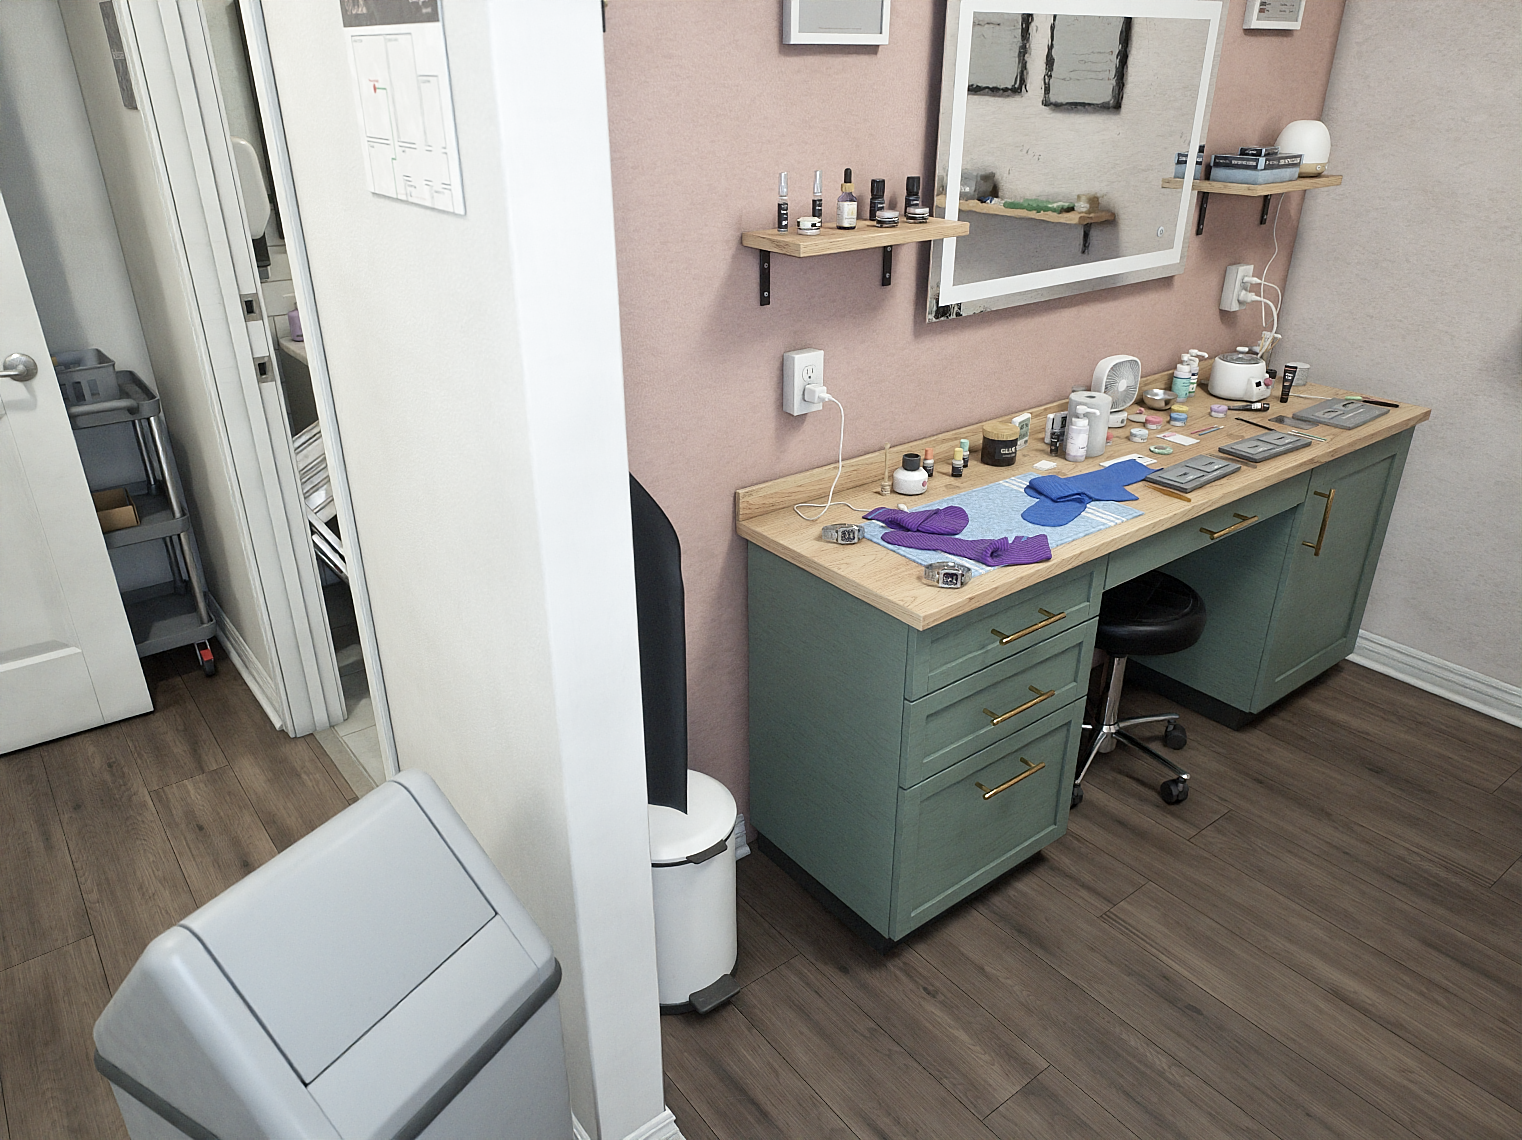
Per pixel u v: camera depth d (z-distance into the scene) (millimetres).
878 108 1934
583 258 1109
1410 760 2708
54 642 2695
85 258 2880
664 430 1885
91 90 2632
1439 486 2868
